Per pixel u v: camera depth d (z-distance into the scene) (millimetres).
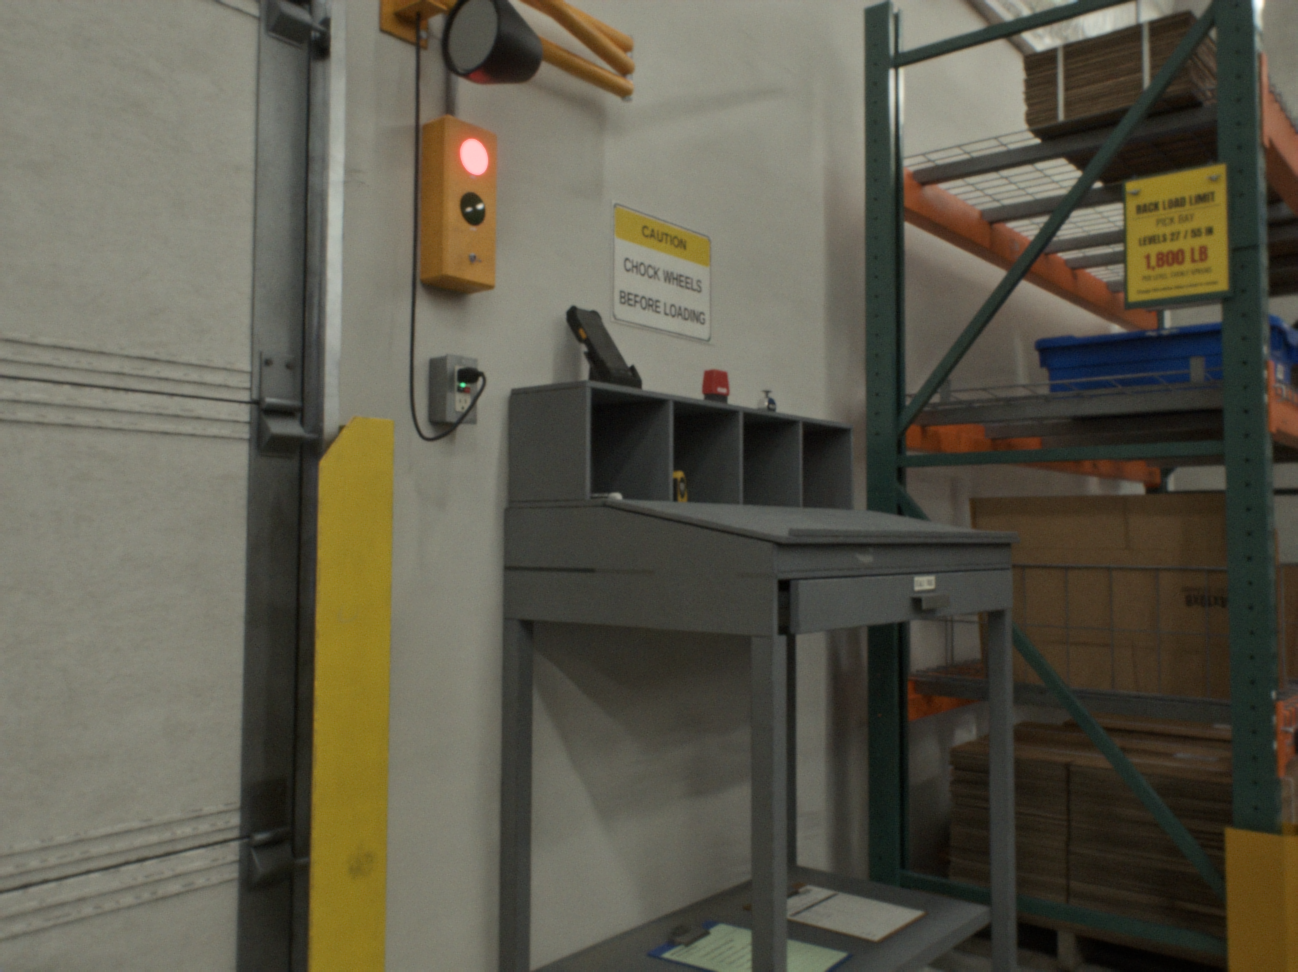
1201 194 2388
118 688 1438
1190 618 2533
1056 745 2976
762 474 2534
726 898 2418
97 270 1433
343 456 1586
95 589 1419
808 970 2009
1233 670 2323
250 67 1612
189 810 1507
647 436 2145
